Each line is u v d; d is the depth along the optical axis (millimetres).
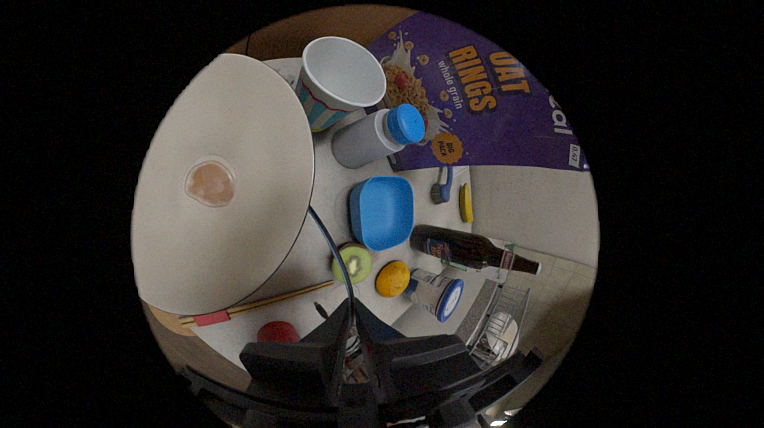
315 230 196
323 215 198
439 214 373
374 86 113
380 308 309
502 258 180
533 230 370
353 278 209
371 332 67
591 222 160
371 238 237
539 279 383
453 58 74
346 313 92
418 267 361
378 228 250
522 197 366
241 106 76
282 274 180
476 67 68
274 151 103
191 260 82
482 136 116
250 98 73
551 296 341
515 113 75
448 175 311
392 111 110
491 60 53
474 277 417
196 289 72
